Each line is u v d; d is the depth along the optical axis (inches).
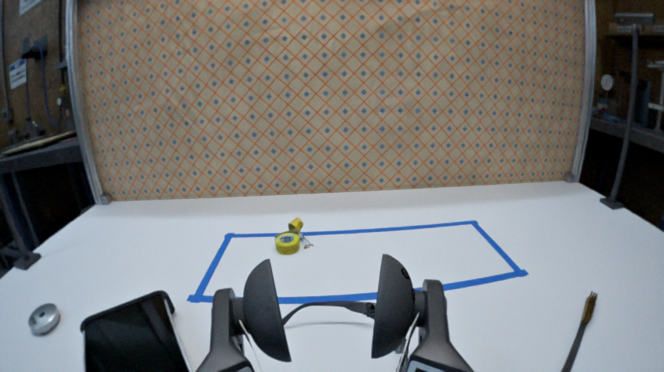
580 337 9.33
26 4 38.04
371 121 26.62
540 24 23.03
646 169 46.80
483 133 27.50
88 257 17.00
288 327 12.73
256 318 3.13
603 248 15.87
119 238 20.14
